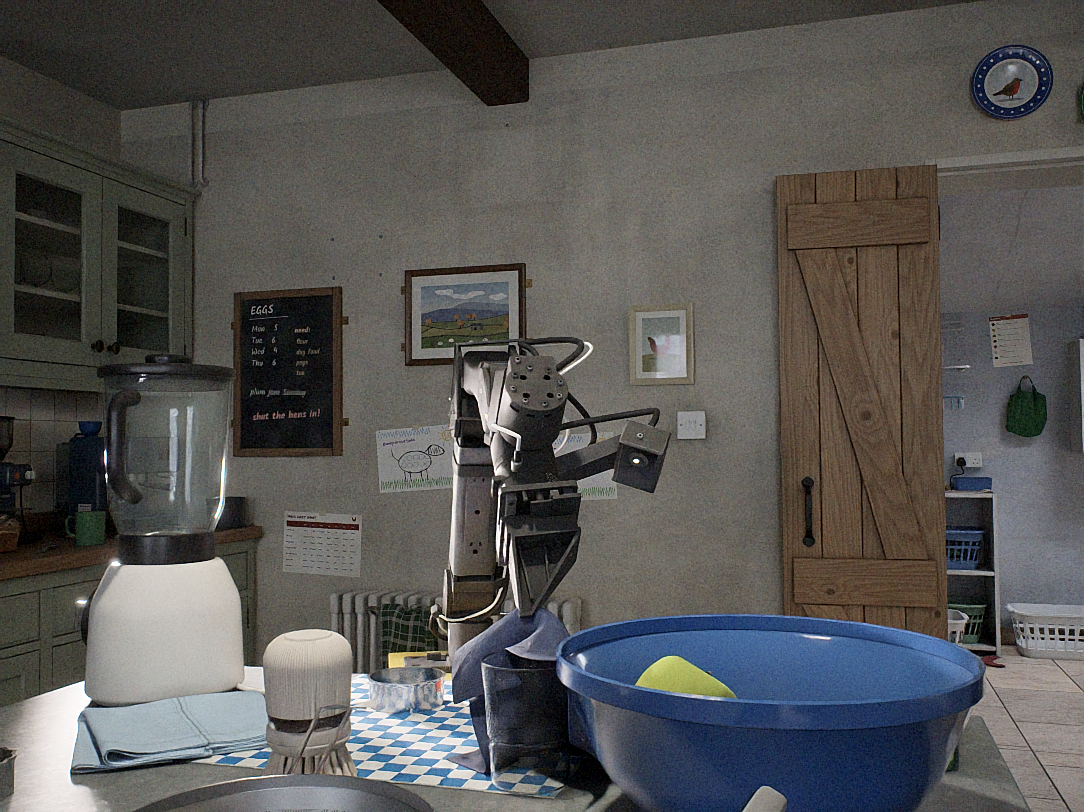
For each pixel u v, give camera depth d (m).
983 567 5.665
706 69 3.068
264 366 3.480
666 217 3.088
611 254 3.136
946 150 2.856
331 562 3.389
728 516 3.004
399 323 3.346
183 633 1.048
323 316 3.418
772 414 2.976
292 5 2.830
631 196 3.123
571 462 0.983
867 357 2.830
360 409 3.379
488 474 1.302
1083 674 5.055
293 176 3.484
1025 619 5.435
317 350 3.420
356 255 3.402
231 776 0.835
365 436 3.371
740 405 3.004
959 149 2.845
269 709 0.805
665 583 3.053
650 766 0.611
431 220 3.324
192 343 3.585
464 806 0.762
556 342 1.208
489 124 3.274
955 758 0.867
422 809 0.574
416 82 3.358
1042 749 3.839
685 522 3.042
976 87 2.811
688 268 3.064
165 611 1.044
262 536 3.474
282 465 3.460
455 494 1.323
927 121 2.873
